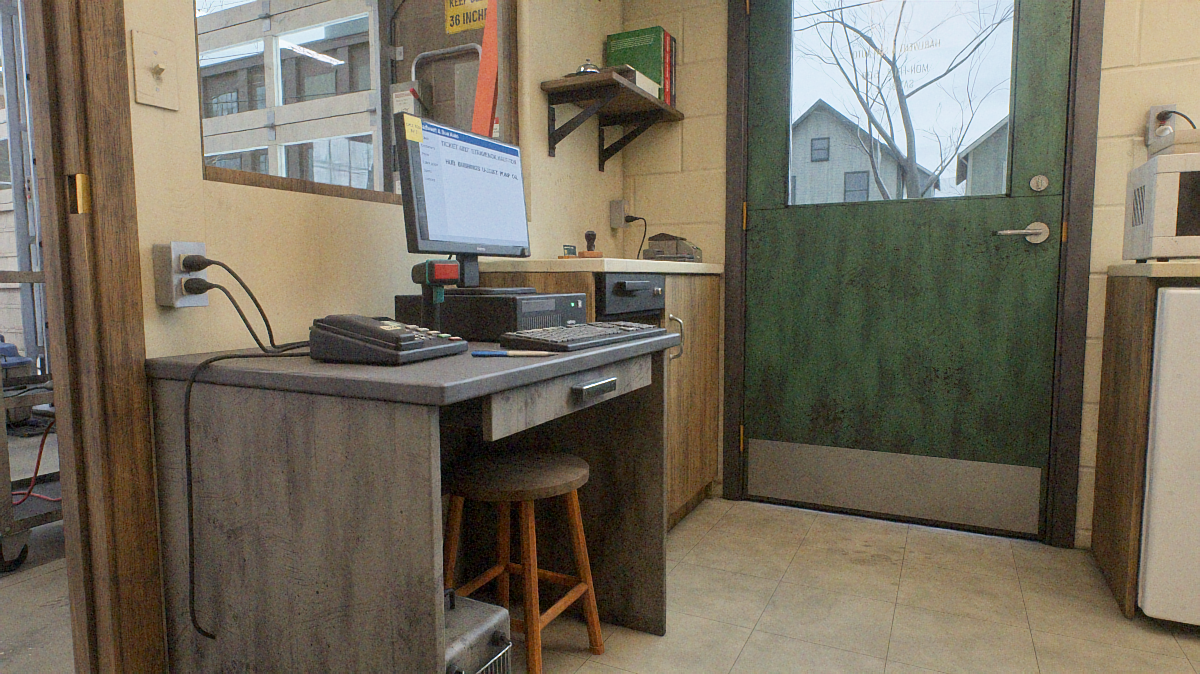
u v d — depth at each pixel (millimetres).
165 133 1182
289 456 1016
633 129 2782
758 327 2616
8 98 4737
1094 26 2067
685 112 2678
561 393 1172
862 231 2422
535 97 2214
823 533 2350
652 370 1634
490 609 1195
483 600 1875
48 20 1064
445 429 1820
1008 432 2269
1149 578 1673
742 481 2696
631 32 2553
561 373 1129
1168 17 2001
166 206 1188
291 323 1422
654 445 1647
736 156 2585
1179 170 1653
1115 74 2067
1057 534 2215
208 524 1118
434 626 914
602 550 1736
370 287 1612
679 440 2304
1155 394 1663
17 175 4798
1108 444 2005
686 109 2675
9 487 2032
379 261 1635
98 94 1073
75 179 1093
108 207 1091
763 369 2620
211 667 1146
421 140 1428
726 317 2653
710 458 2618
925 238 2333
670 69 2608
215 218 1267
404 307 1509
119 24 1096
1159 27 2011
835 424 2516
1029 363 2226
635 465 1674
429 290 1324
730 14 2553
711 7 2601
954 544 2247
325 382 958
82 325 1098
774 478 2633
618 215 2702
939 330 2337
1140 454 1716
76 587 1148
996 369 2270
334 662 1008
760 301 2605
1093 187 2100
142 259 1155
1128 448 1786
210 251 1261
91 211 1081
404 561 928
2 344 4100
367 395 924
